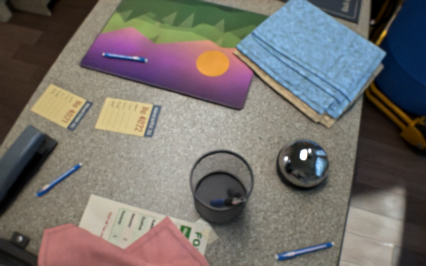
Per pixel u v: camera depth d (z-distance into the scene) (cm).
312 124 53.7
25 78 170.5
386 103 148.9
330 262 43.5
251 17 64.5
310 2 67.0
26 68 173.8
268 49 57.6
